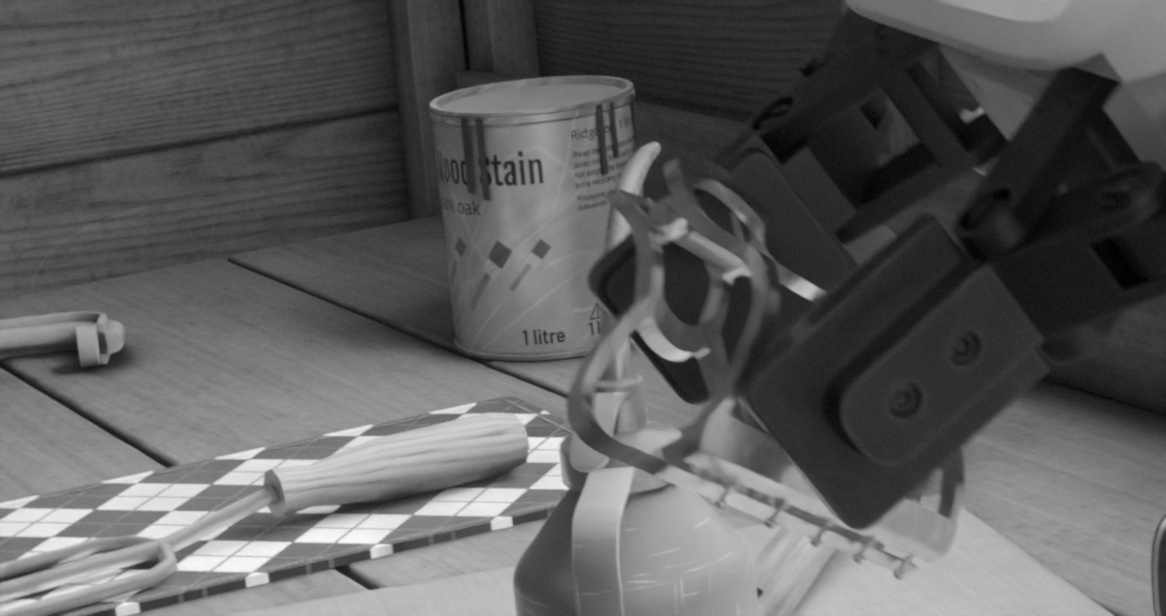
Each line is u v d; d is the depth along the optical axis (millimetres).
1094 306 437
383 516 1252
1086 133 446
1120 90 456
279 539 1234
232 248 1907
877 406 439
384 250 1815
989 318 441
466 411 1407
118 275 1874
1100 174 452
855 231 527
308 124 1918
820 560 1098
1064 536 1153
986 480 1234
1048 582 1093
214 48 1879
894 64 510
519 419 1383
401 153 1953
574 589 877
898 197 523
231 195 1901
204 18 1872
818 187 519
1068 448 1268
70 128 1843
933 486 1233
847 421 438
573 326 1502
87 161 1852
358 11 1921
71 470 1386
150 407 1489
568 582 911
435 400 1448
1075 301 438
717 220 513
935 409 442
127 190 1867
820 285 522
